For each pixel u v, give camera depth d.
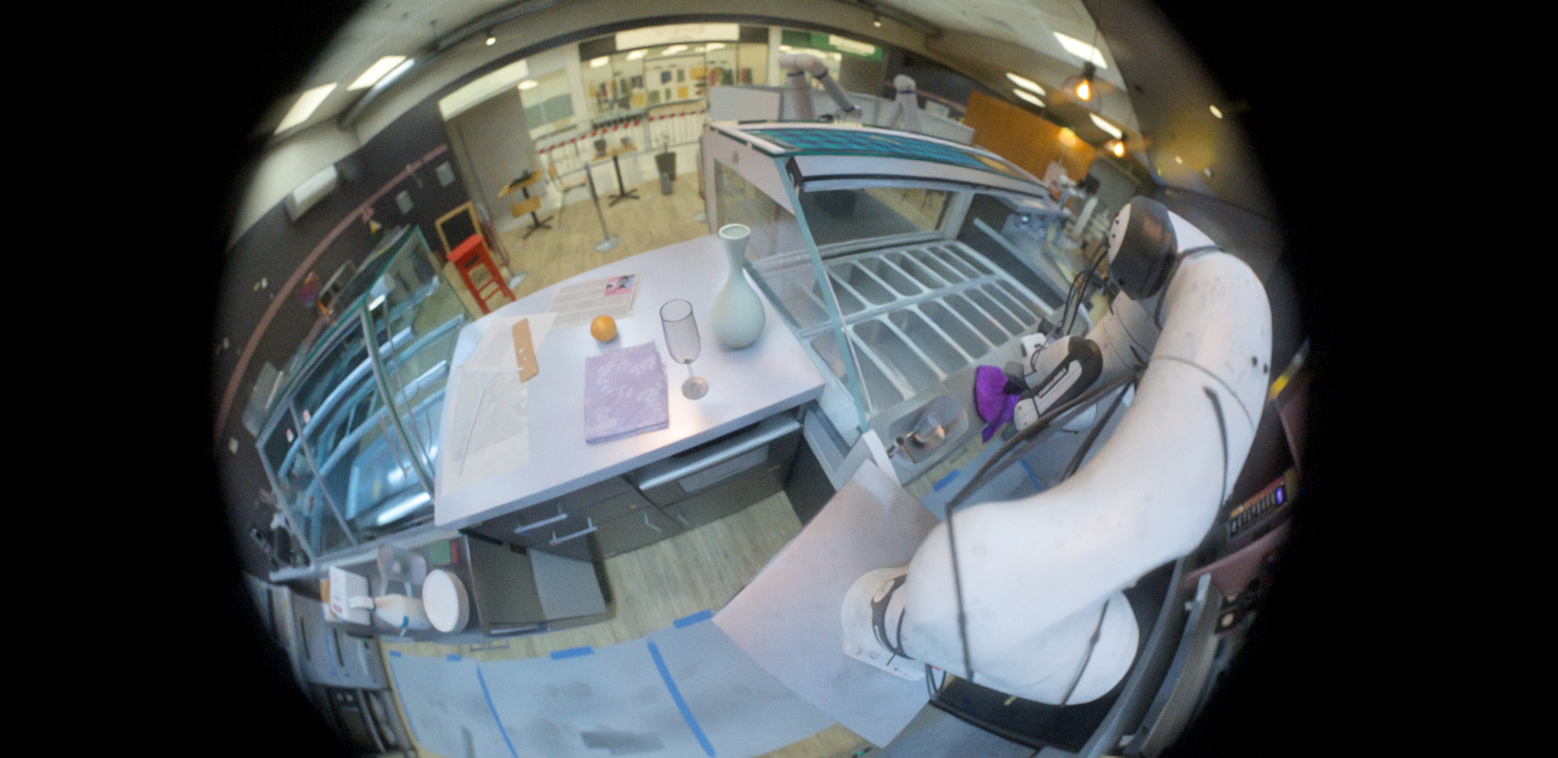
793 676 0.340
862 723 0.280
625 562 1.288
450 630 0.332
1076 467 0.173
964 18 1.688
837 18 2.551
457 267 1.785
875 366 0.934
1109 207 3.563
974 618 0.111
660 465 0.779
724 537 1.393
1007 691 0.116
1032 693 0.084
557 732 0.668
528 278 2.592
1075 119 2.608
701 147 2.482
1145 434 0.083
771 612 0.402
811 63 1.114
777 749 0.765
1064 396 0.319
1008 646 0.095
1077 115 2.268
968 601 0.116
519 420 0.581
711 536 1.393
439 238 2.761
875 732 0.266
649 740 0.751
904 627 0.238
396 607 0.256
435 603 0.358
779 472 1.145
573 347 0.703
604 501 0.707
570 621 0.770
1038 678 0.081
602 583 1.175
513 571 0.637
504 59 1.508
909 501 0.504
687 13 2.076
